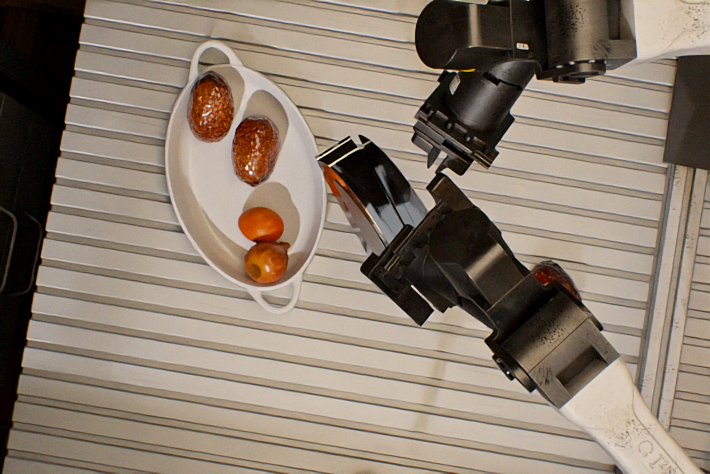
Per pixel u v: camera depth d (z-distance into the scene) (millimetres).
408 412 1608
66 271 1616
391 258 1209
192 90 1575
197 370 1622
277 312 1573
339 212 1621
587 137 1627
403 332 1613
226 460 1616
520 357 1086
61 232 1619
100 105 1639
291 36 1633
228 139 1621
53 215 1620
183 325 1613
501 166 1625
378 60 1631
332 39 1633
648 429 1096
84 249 1618
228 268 1595
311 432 1606
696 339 1625
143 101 1628
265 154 1569
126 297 1615
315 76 1630
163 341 1613
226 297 1615
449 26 1103
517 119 1640
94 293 1615
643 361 1580
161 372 1610
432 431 1607
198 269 1617
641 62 1113
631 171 1625
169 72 1630
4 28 2445
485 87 1171
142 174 1623
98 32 1632
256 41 1632
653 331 1574
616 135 1639
